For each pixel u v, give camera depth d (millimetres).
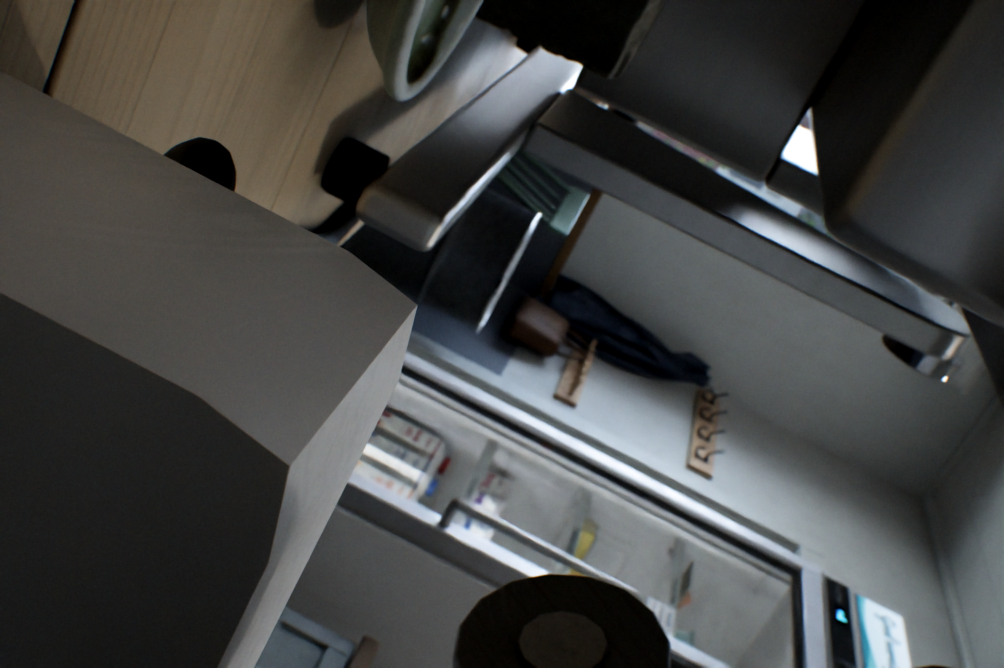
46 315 104
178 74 236
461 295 4504
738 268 5471
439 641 2486
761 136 616
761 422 5589
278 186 356
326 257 138
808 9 594
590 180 544
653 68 614
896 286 570
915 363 558
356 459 146
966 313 506
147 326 110
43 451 108
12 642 115
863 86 498
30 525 111
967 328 561
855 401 5567
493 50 646
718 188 580
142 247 121
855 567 4773
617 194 545
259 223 138
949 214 412
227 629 111
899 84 429
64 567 112
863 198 416
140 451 107
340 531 2446
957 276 419
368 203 394
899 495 5569
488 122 505
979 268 416
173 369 106
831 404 5591
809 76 603
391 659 2519
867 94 480
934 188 411
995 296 418
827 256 561
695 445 5030
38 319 104
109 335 106
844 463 5606
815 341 5513
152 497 108
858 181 417
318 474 117
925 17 446
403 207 392
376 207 394
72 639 114
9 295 104
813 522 4948
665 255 5508
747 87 610
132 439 106
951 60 398
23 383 106
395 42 291
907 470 5626
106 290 112
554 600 110
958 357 571
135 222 125
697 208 542
